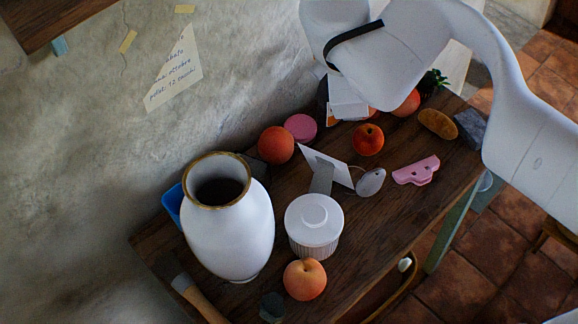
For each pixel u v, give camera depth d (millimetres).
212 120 1008
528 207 1872
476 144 1076
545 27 2559
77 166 812
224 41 891
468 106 1178
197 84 912
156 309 1325
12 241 790
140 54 769
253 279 942
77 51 676
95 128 794
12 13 442
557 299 1622
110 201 928
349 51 477
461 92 2260
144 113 859
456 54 1758
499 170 420
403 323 1635
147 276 1187
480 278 1710
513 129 395
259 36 949
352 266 949
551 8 2490
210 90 948
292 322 888
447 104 1184
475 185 1247
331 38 487
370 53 469
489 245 1787
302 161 1103
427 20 464
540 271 1700
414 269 1618
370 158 1099
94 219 923
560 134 377
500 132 403
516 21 2589
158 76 829
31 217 795
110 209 942
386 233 988
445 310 1649
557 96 2230
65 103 716
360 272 941
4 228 759
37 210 797
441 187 1044
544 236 1640
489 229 1828
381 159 1096
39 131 708
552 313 1592
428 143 1116
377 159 1096
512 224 1831
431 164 1061
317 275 869
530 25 2567
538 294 1645
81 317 1087
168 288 937
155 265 926
